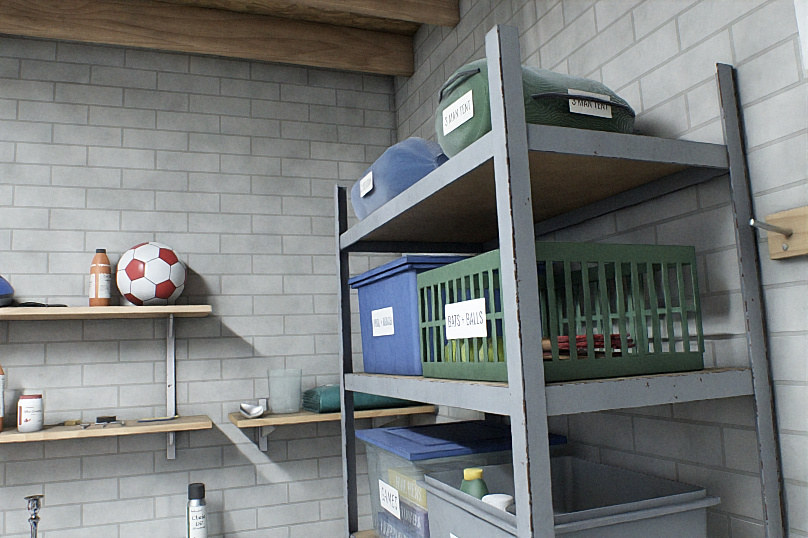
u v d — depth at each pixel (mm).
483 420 1699
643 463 1239
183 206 2242
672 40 1171
